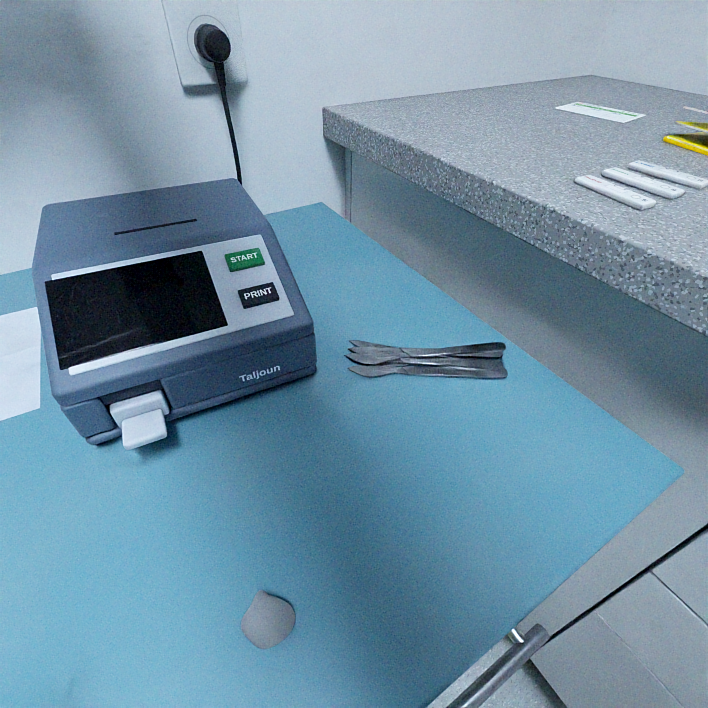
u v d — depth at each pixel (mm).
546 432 340
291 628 230
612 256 313
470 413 353
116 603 242
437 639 232
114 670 218
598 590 511
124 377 282
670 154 453
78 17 411
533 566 262
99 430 300
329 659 224
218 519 280
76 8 406
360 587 251
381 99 636
